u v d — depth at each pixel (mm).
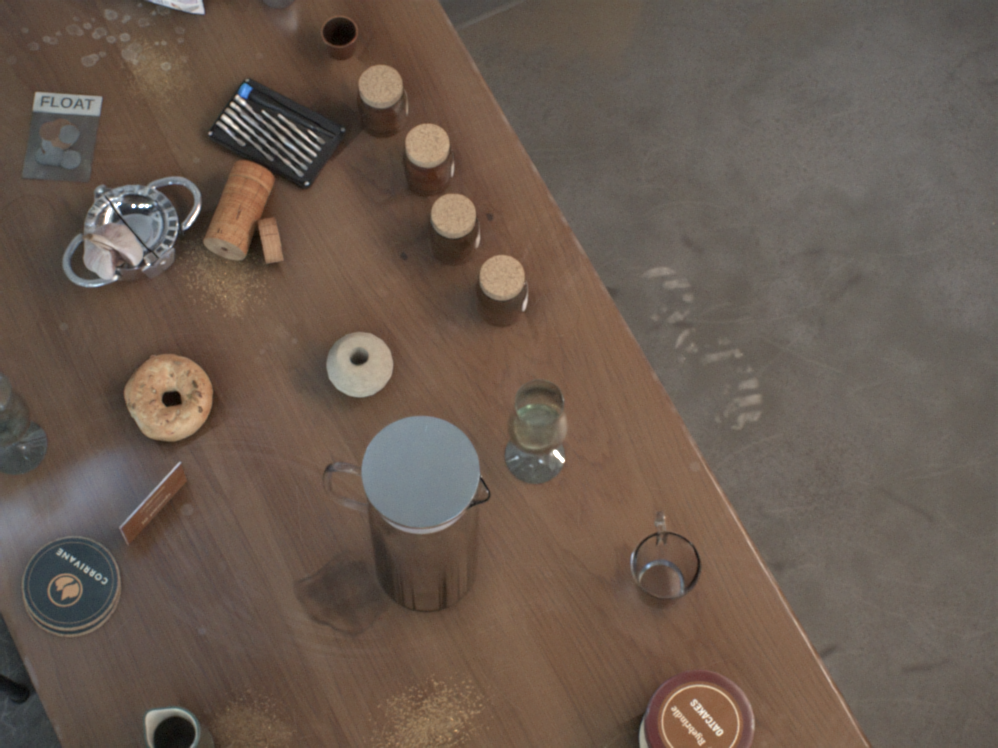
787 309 3300
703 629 2144
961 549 3169
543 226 2298
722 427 3232
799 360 3271
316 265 2279
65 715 2107
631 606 2152
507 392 2231
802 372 3264
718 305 3302
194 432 2203
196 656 2129
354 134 2334
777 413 3241
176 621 2142
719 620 2148
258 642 2135
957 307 3305
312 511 2183
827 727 2111
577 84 3434
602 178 3376
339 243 2288
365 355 2209
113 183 2310
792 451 3220
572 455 2207
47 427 2212
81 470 2196
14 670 3090
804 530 3176
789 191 3371
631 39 3463
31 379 2230
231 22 2381
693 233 3344
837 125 3413
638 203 3361
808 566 3157
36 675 2121
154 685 2119
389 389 2231
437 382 2234
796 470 3209
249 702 2114
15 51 2365
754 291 3310
